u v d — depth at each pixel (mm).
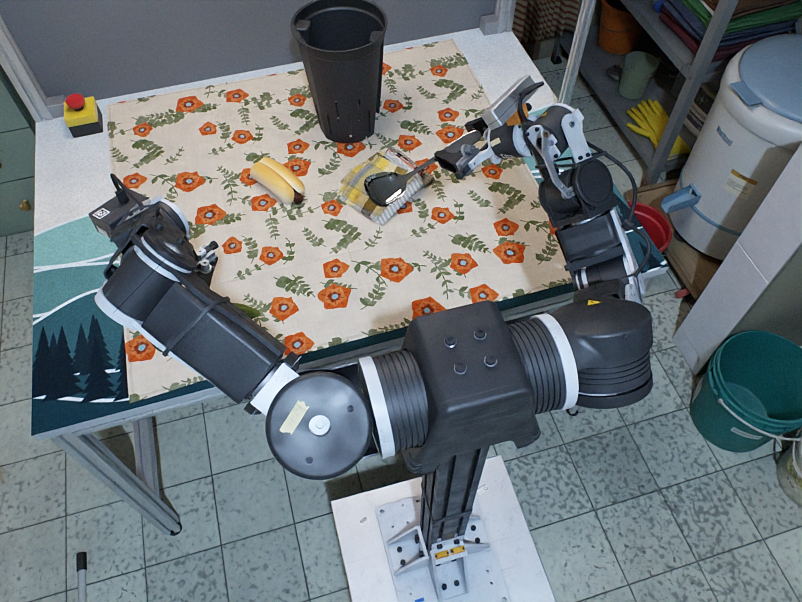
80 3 1403
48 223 1375
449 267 1305
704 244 2057
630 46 2611
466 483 858
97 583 1662
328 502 1775
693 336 1939
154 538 1724
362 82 1366
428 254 1323
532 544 1256
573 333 650
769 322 1794
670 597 1638
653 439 1873
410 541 1243
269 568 1681
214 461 1841
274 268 1305
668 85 2536
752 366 1879
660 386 1967
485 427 636
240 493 1790
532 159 1476
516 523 1278
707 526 1735
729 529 1731
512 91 863
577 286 883
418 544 1241
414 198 1409
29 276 2206
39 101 1511
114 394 1152
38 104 1516
